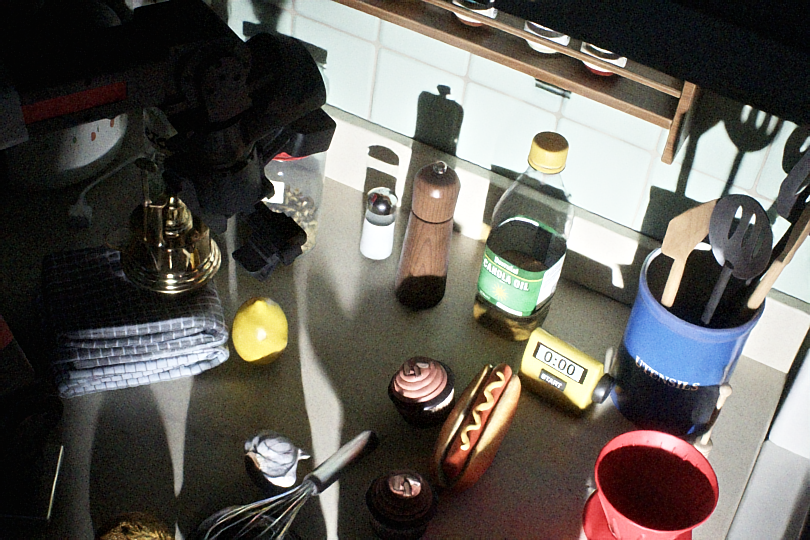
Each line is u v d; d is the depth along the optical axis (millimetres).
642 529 1072
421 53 1348
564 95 1293
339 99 1442
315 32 1399
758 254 1067
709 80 840
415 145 1416
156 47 892
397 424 1240
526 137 1349
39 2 1337
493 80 1325
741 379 1334
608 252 1364
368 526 1149
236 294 1344
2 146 854
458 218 1439
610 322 1375
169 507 1139
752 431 1282
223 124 969
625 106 1177
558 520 1176
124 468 1164
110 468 1162
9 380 1005
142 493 1146
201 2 944
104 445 1181
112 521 1085
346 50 1394
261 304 1220
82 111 878
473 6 1213
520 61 1205
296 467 1188
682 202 1302
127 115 1465
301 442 1211
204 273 1222
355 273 1387
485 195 1399
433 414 1213
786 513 1243
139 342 1200
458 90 1354
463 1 1214
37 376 1022
